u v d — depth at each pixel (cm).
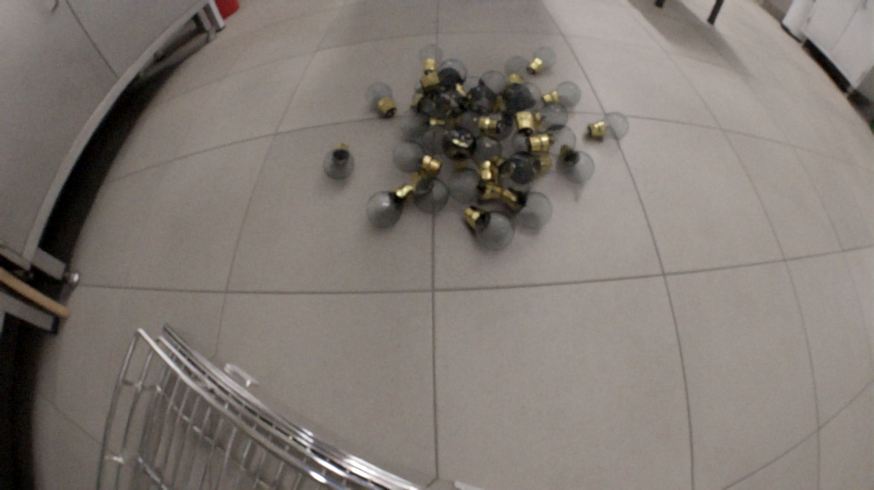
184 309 35.1
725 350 30.8
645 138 46.7
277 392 30.8
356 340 33.7
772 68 68.3
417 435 29.1
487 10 68.7
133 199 45.9
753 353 30.1
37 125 20.9
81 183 52.4
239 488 24.9
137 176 49.1
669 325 33.0
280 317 34.8
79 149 34.5
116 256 39.5
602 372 31.2
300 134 48.9
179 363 31.5
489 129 40.7
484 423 29.5
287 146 47.8
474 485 26.6
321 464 22.8
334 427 29.3
